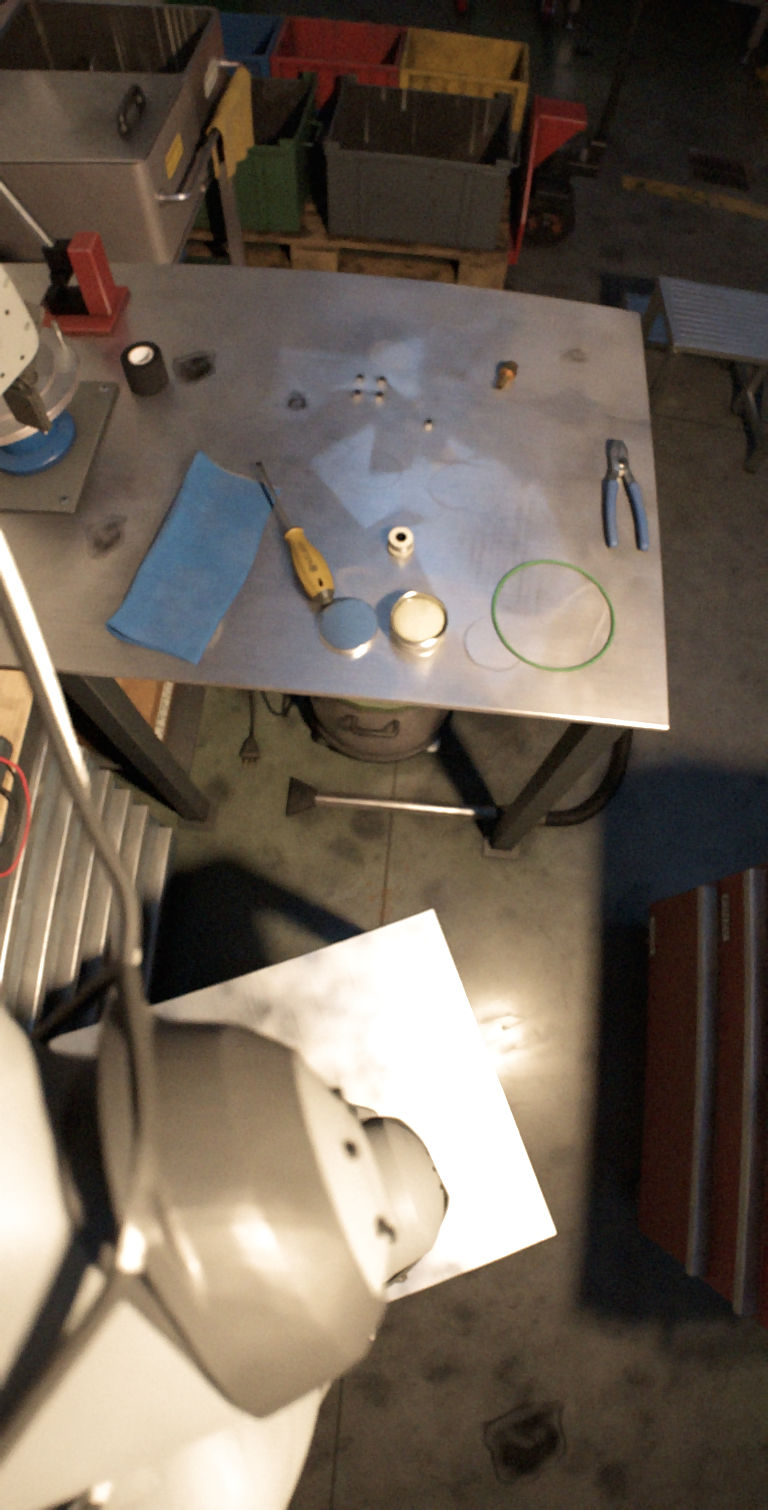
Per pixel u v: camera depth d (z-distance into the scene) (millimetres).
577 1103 1550
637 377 1035
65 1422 130
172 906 1614
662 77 2852
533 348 1035
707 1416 1353
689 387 2193
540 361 1028
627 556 934
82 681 923
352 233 2076
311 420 964
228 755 1726
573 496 956
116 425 942
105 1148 136
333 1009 820
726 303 1728
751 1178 944
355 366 999
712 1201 1080
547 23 2885
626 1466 1314
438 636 853
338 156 1826
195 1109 155
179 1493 177
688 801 1776
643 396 1024
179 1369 137
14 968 861
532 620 895
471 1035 822
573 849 1720
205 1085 162
